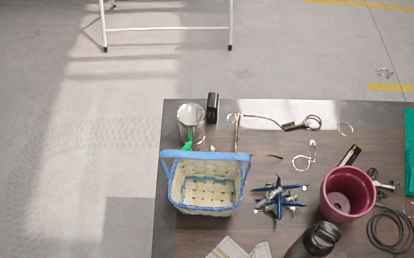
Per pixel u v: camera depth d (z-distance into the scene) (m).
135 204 1.748
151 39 2.373
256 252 0.872
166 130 1.073
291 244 0.883
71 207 1.734
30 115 2.044
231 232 0.903
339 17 2.510
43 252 1.603
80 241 1.640
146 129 1.985
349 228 0.901
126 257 1.604
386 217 0.914
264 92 2.121
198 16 2.497
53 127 1.996
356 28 2.448
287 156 1.021
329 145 1.039
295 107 1.117
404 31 2.453
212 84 2.155
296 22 2.467
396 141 1.045
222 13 2.515
